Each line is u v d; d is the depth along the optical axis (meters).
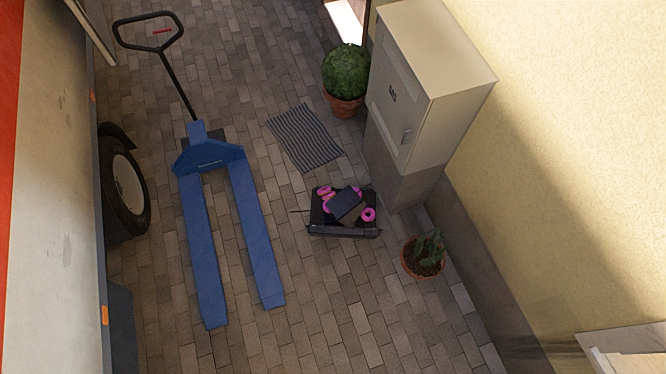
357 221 2.500
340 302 2.373
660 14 0.890
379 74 1.951
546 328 1.695
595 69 1.094
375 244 2.551
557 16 1.166
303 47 3.422
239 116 3.057
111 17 3.616
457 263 2.418
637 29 0.950
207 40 3.466
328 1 3.693
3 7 1.514
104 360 1.483
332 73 2.549
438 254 2.162
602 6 1.020
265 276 2.366
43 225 1.357
